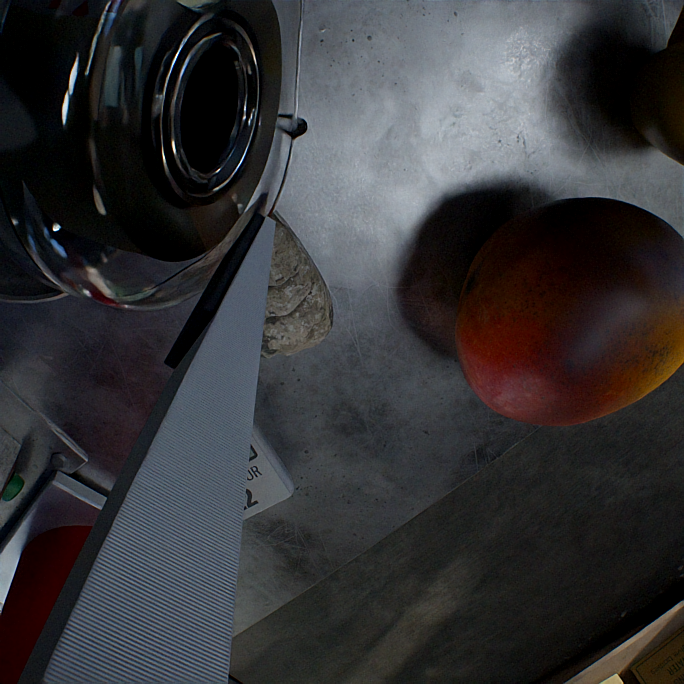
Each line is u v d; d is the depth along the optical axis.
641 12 0.351
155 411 0.081
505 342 0.306
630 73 0.364
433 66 0.341
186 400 0.070
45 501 0.375
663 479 1.716
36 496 0.382
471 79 0.348
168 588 0.054
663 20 0.355
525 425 0.448
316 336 0.373
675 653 1.813
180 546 0.057
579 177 0.384
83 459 0.385
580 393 0.305
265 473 0.393
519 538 1.679
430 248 0.382
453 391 0.424
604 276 0.290
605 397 0.309
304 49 0.325
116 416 0.382
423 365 0.412
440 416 0.430
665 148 0.341
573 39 0.350
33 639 0.297
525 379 0.306
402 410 0.422
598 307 0.290
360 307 0.388
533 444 1.561
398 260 0.381
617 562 1.812
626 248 0.294
